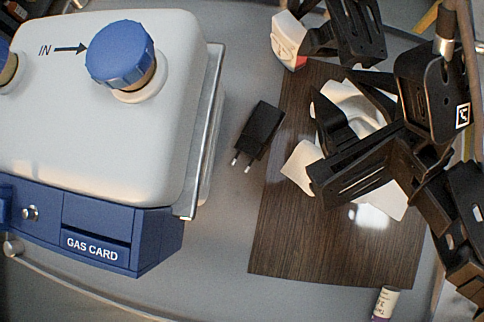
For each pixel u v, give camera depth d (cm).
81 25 18.1
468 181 15.8
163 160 17.6
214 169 35.8
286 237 34.5
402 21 124.2
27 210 16.4
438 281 32.1
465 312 36.4
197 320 33.1
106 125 17.1
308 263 34.1
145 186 17.0
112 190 16.9
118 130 17.1
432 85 11.5
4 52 15.0
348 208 34.8
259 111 34.1
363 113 35.9
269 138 33.7
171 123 18.0
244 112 36.5
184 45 18.2
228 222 35.0
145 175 16.9
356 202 34.4
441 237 19.0
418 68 11.6
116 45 13.7
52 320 109.6
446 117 12.5
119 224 17.2
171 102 17.8
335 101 33.6
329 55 28.6
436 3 62.0
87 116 17.2
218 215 35.1
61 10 129.6
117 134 17.0
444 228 16.7
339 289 33.8
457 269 14.9
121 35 13.7
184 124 20.1
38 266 33.1
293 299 33.7
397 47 37.4
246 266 34.4
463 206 15.0
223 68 37.3
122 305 31.8
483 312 13.4
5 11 115.8
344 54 22.4
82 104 17.3
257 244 34.5
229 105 36.7
